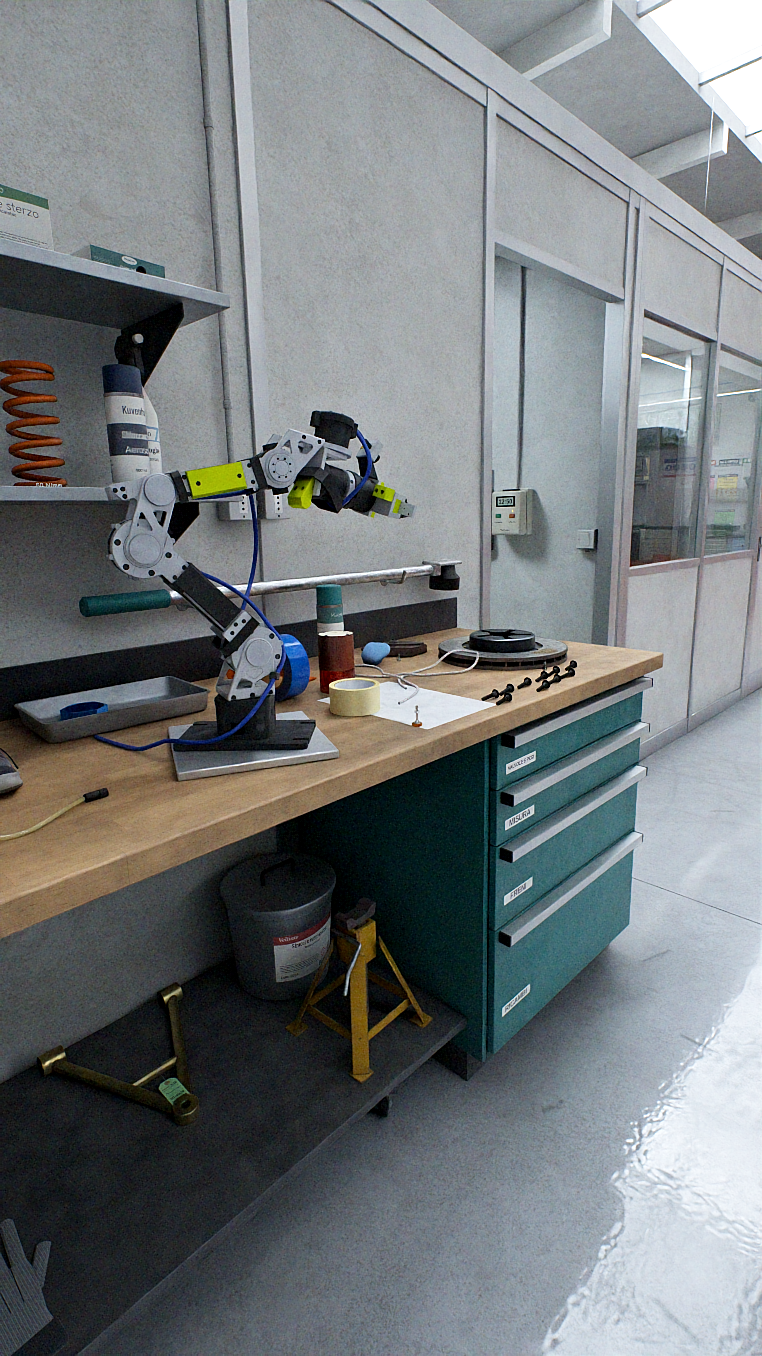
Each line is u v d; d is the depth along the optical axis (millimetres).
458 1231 1237
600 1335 1079
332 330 1758
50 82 1236
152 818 856
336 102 1676
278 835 1840
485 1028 1498
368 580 1859
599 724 1661
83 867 739
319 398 1757
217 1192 1136
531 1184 1320
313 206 1668
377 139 1781
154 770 1021
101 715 1186
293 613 1789
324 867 1683
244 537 1651
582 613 3224
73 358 1323
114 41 1303
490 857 1414
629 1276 1160
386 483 1969
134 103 1343
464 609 2310
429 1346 1070
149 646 1483
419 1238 1227
